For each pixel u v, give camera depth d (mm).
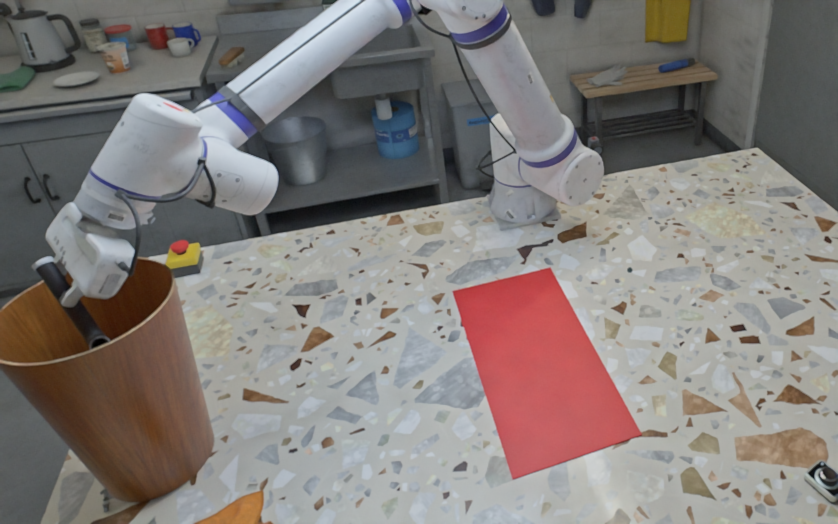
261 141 3279
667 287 1651
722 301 1604
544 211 1890
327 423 1296
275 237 1846
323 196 3058
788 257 1756
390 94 3451
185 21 2969
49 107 2464
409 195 3457
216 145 1086
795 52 3079
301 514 1132
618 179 2118
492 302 1600
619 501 1150
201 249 1799
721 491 1166
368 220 1918
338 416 1311
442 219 1921
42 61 2620
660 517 1124
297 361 1439
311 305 1598
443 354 1455
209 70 2641
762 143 3480
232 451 1242
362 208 3349
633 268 1718
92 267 959
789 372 1405
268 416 1312
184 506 1146
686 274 1695
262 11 3056
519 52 1422
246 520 1103
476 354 1451
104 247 957
